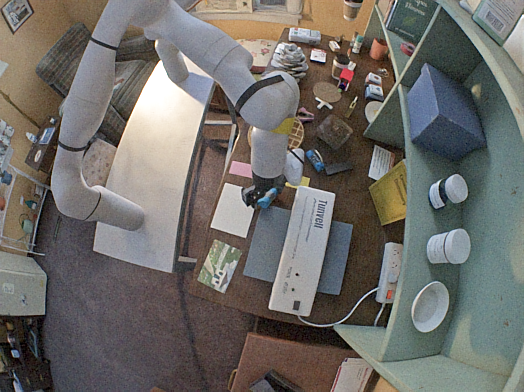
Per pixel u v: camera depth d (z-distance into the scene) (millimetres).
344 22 1003
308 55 840
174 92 773
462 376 113
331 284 505
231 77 266
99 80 241
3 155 721
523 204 152
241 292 526
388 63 851
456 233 236
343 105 736
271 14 1044
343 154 665
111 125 1167
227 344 1075
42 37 731
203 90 770
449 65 311
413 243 301
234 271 545
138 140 696
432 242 282
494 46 134
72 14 898
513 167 183
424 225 311
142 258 554
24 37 509
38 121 1112
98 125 301
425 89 325
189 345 1059
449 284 270
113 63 246
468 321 197
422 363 201
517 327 82
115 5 179
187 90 773
